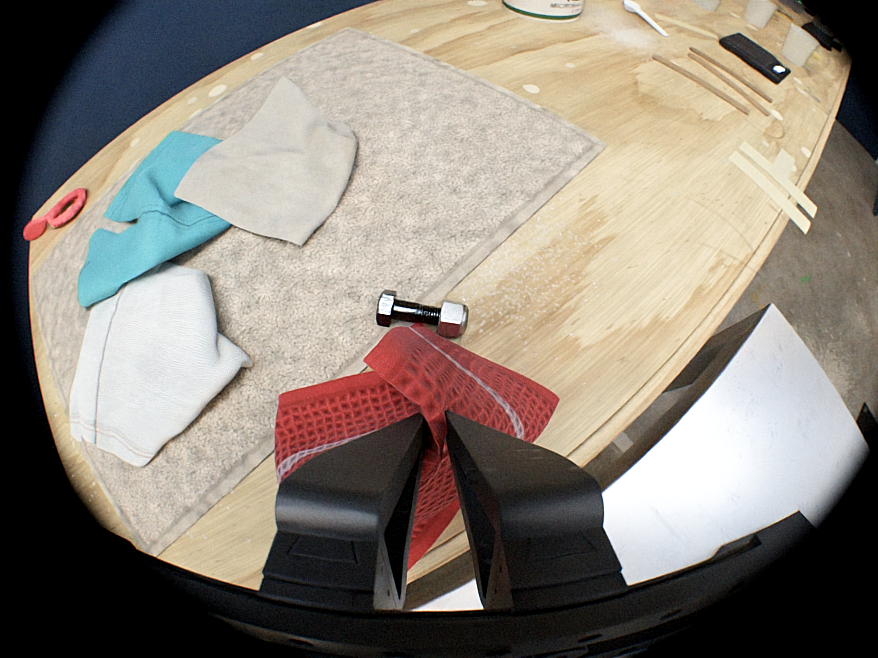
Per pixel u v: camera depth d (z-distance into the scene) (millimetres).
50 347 231
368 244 281
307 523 55
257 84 383
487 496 68
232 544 181
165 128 366
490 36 425
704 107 376
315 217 284
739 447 246
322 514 56
